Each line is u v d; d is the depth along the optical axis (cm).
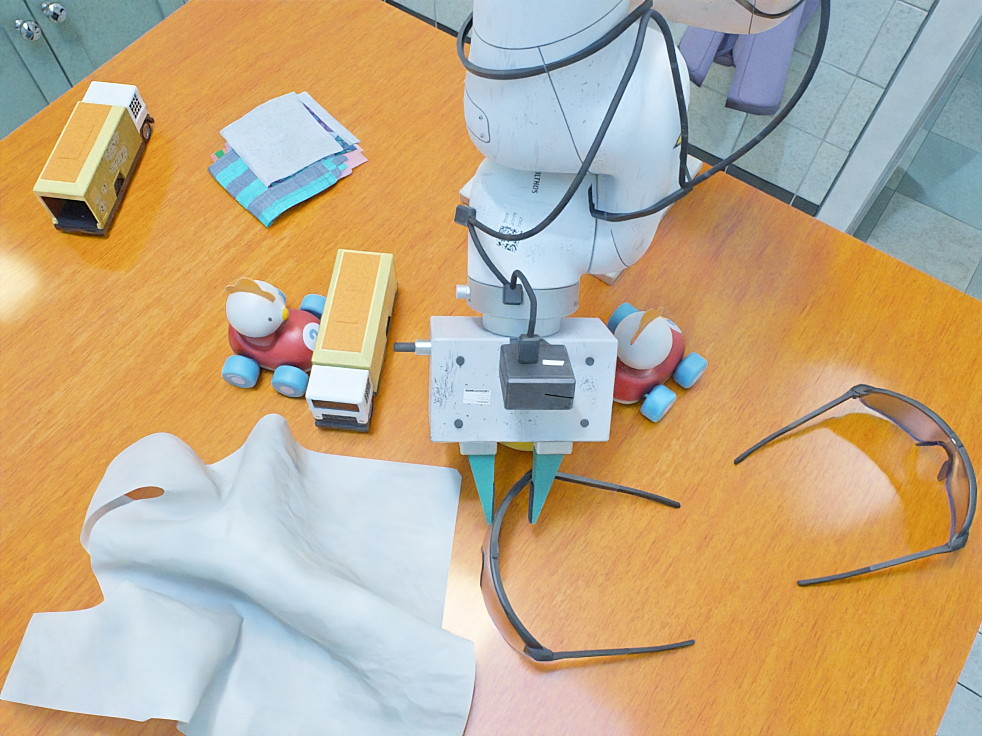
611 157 45.2
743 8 55.5
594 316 75.1
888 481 67.7
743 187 82.6
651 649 59.7
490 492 61.1
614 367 56.4
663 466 68.1
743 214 81.0
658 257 78.4
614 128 43.7
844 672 60.5
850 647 61.4
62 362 72.2
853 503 66.8
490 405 56.4
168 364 72.2
